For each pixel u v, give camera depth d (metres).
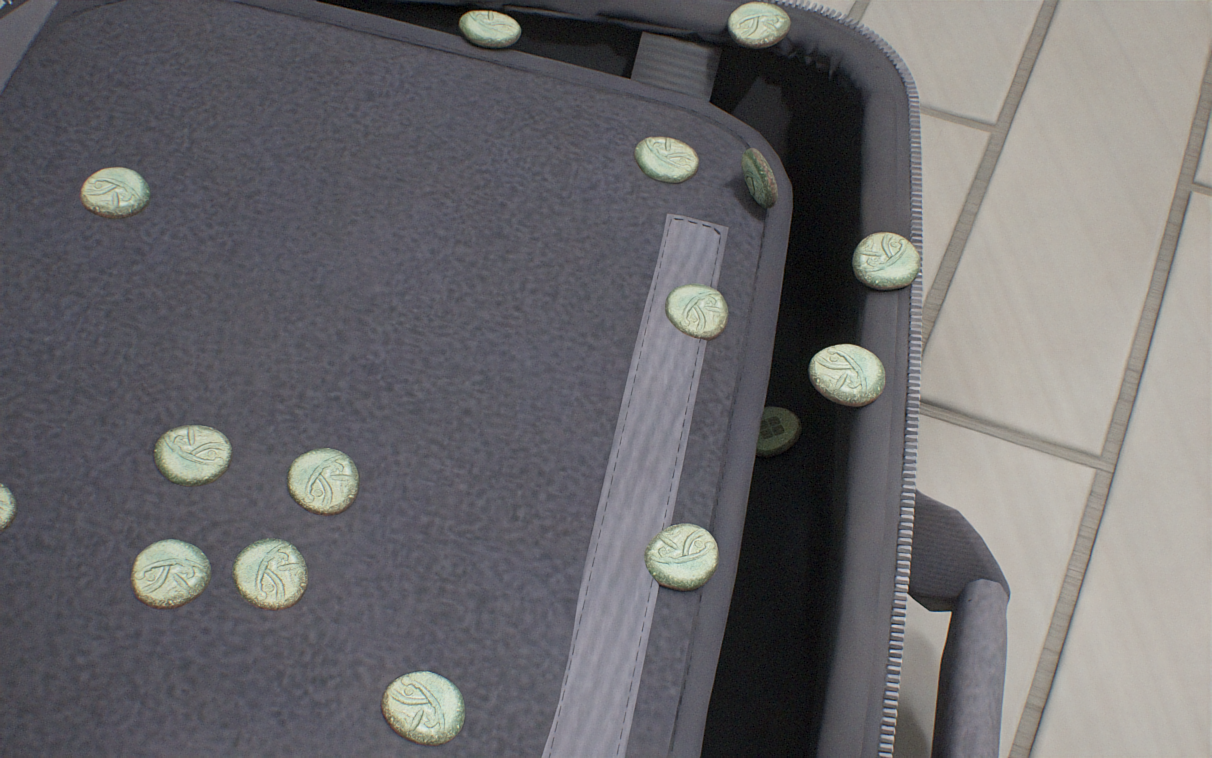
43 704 0.325
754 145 0.454
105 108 0.421
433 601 0.354
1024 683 0.430
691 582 0.365
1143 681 0.429
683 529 0.373
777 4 0.457
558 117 0.446
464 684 0.344
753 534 0.455
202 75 0.434
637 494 0.379
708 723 0.419
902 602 0.337
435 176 0.426
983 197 0.541
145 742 0.324
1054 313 0.509
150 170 0.411
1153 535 0.458
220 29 0.445
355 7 0.479
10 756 0.317
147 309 0.386
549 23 0.473
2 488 0.349
